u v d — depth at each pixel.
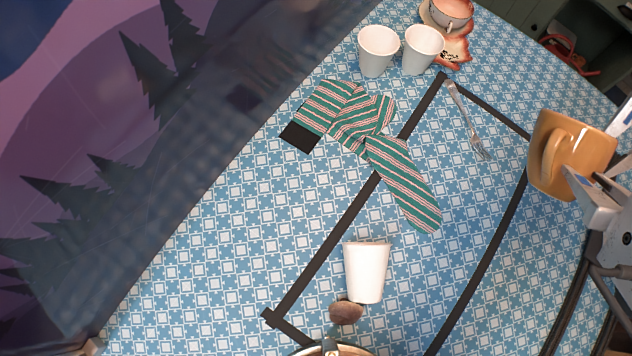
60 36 0.172
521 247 0.516
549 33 1.511
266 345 0.467
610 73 1.261
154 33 0.248
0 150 0.173
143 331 0.467
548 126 0.256
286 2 0.390
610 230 0.150
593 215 0.156
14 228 0.216
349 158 0.565
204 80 0.356
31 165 0.206
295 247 0.517
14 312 0.253
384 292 0.495
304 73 0.594
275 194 0.543
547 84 0.630
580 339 0.458
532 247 0.516
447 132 0.583
